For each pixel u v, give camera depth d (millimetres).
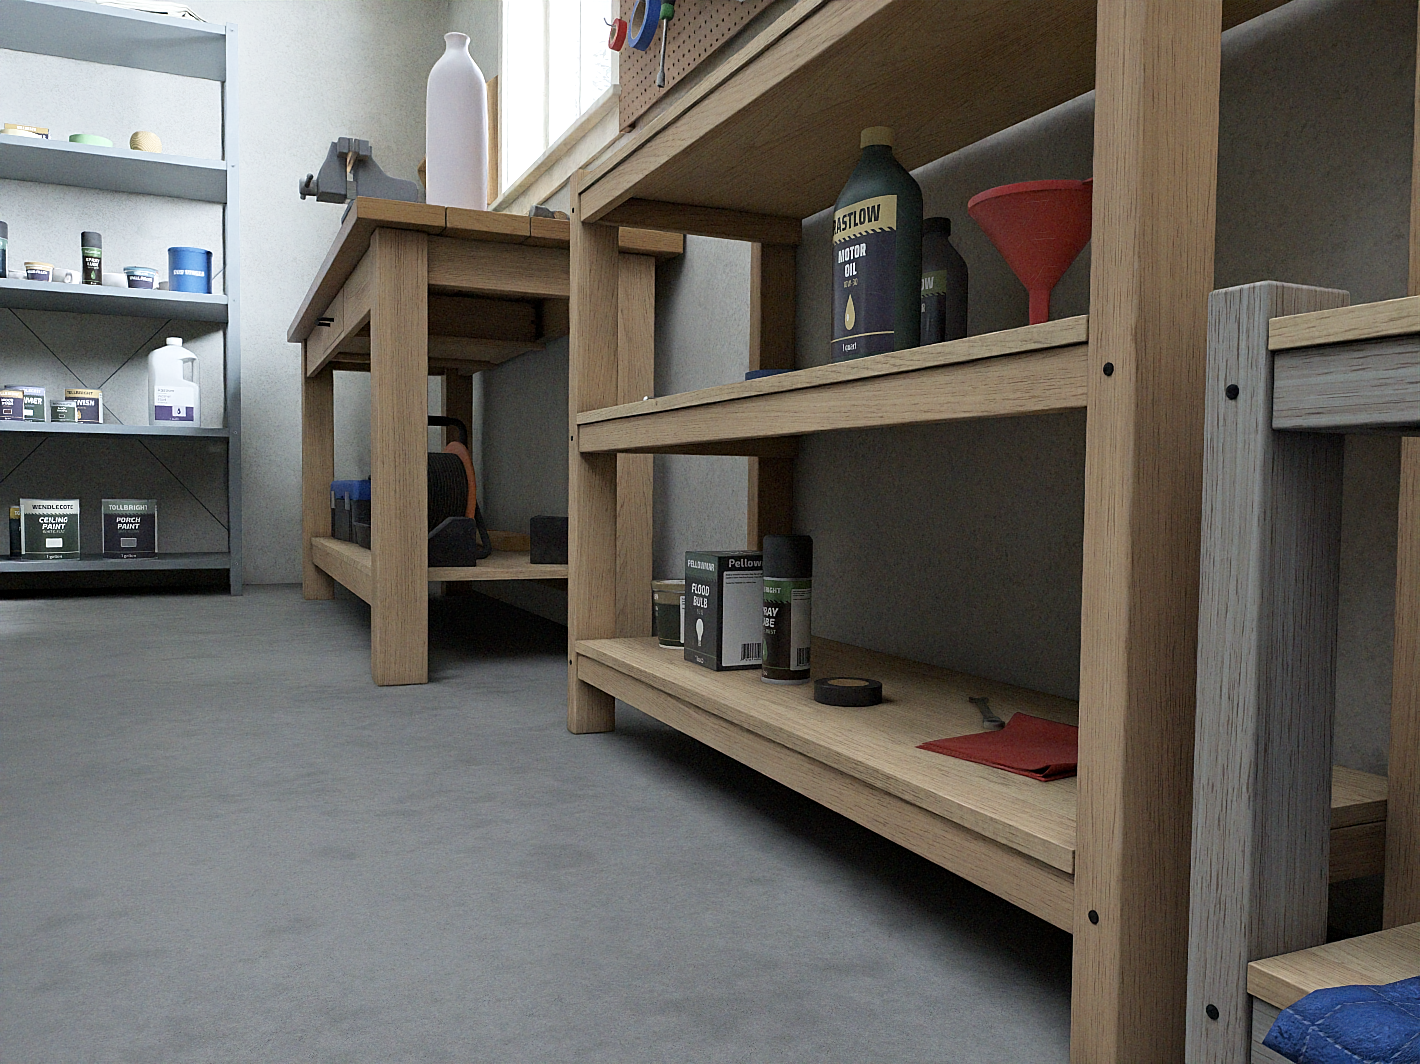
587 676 1574
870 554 1571
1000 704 1157
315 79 4063
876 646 1559
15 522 3521
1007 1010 771
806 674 1272
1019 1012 768
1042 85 1144
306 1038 721
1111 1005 657
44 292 3368
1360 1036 448
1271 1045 475
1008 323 1297
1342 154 914
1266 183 980
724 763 1461
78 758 1448
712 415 1177
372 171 2024
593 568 1620
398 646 1999
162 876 1016
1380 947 591
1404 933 611
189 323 3925
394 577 1991
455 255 2036
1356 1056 442
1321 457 578
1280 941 582
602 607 1629
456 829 1166
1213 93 654
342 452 4161
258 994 782
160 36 3530
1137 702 650
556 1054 704
